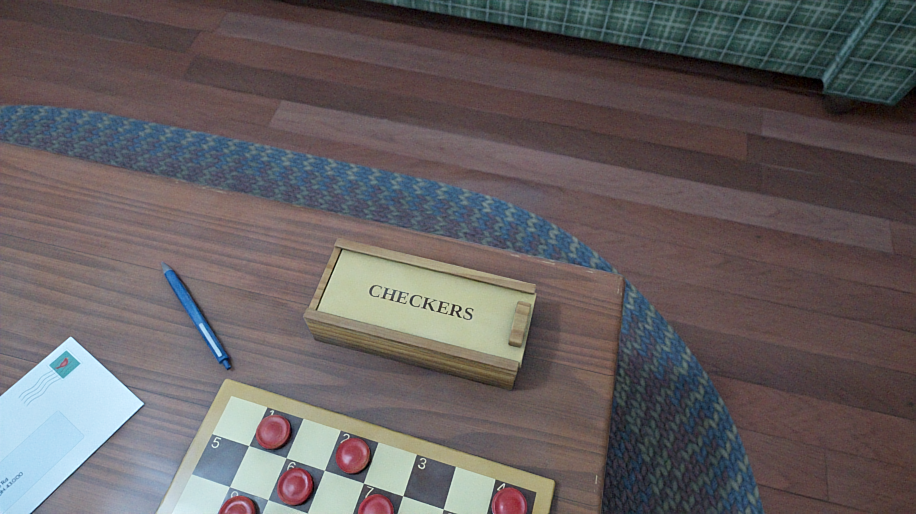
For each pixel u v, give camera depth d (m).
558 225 1.170
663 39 1.256
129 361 0.542
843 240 1.165
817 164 1.263
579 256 1.129
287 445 0.495
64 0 1.486
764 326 1.067
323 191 1.195
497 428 0.517
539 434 0.515
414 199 1.190
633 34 1.262
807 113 1.339
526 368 0.546
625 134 1.295
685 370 1.017
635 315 1.068
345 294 0.529
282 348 0.551
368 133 1.282
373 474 0.484
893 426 0.979
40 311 0.565
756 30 1.189
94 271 0.588
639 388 0.999
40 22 1.443
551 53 1.424
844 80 1.196
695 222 1.180
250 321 0.564
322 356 0.548
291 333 0.559
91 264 0.592
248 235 0.613
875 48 1.125
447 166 1.240
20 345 0.547
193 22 1.454
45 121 1.276
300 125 1.290
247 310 0.570
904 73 1.153
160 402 0.523
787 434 0.969
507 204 1.188
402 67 1.388
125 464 0.496
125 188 0.641
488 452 0.507
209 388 0.530
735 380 1.014
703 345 1.045
